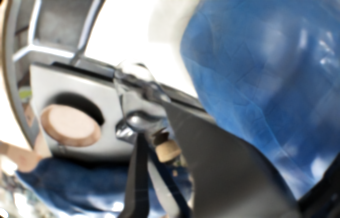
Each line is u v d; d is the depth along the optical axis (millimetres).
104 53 166
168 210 69
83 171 272
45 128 157
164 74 240
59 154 258
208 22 100
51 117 164
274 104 71
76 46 588
